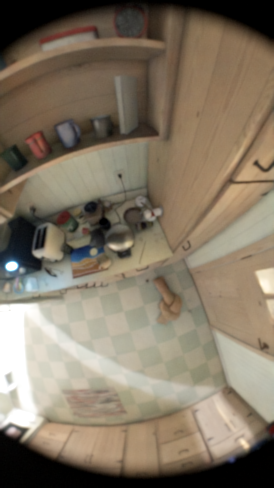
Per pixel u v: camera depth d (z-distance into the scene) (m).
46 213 0.774
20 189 0.408
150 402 0.823
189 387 0.912
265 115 0.088
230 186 0.243
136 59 0.179
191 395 0.847
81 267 0.746
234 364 0.783
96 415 0.662
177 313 1.261
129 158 0.646
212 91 0.131
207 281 1.216
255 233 0.531
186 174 0.371
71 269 0.738
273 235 0.411
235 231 0.684
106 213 0.933
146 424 0.574
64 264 0.750
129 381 0.977
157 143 0.479
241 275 0.699
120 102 0.261
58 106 0.260
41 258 0.600
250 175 0.214
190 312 1.348
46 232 0.646
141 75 0.243
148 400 0.840
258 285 0.557
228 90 0.104
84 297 1.452
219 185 0.259
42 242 0.629
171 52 0.106
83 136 0.392
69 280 0.705
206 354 1.120
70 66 0.144
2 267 0.451
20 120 0.225
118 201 0.960
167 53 0.110
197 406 0.687
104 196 0.876
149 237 0.847
